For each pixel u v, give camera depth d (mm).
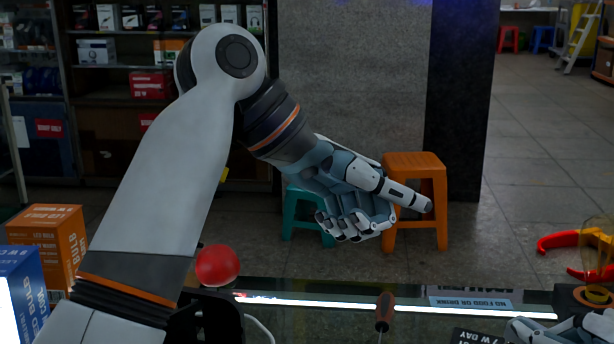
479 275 2682
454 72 3259
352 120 3126
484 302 771
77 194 3663
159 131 430
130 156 3665
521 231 3130
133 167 427
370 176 504
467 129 3368
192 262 2809
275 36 3288
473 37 3182
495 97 6382
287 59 3044
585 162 4238
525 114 5635
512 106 5963
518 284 2605
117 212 410
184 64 459
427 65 2982
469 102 3311
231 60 448
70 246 755
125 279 389
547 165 4176
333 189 554
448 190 3513
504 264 2781
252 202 3529
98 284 391
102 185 3778
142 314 394
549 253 2887
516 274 2690
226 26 458
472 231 3131
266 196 3622
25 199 2656
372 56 2994
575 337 432
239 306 636
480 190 3494
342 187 548
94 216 3336
